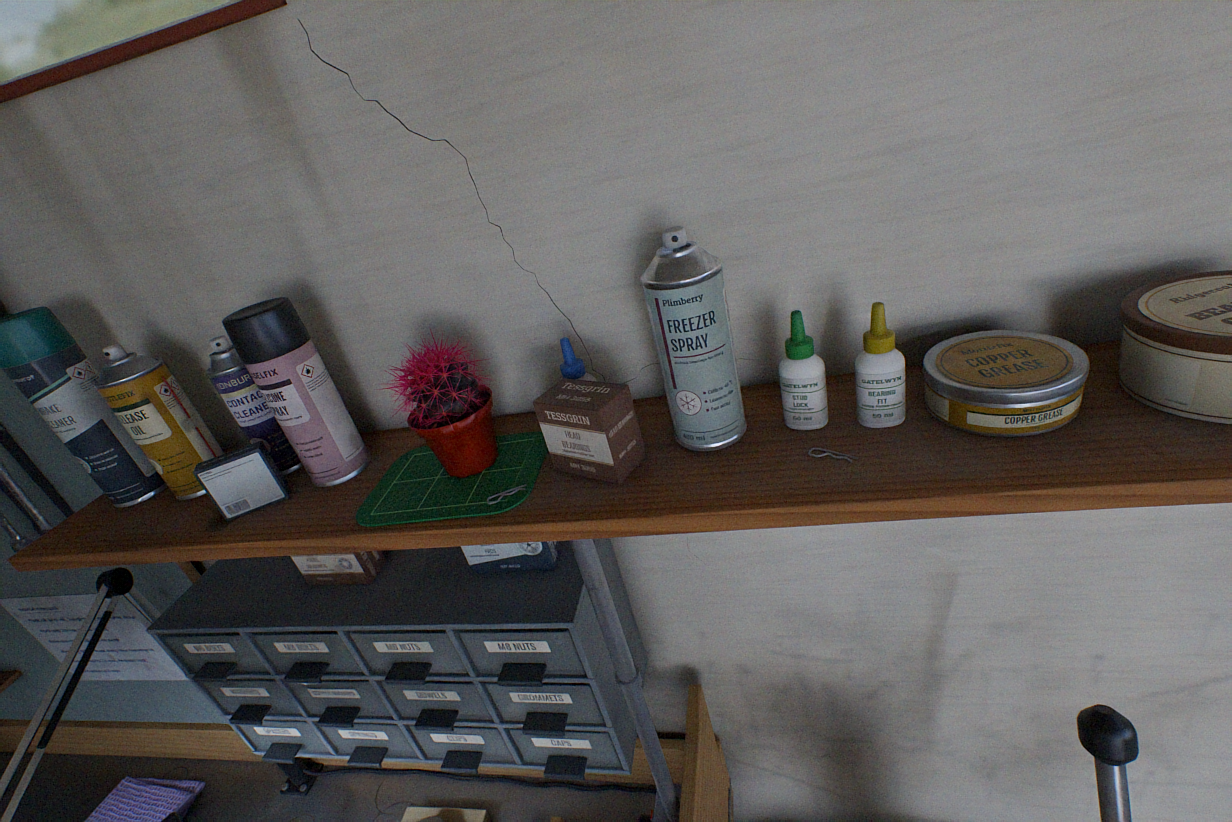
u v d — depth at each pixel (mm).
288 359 580
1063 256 507
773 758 941
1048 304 528
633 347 622
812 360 495
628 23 478
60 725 1286
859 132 487
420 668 687
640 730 643
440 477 598
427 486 589
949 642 750
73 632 1060
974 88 459
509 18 491
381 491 602
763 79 480
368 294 647
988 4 433
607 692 683
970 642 744
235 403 647
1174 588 652
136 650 1055
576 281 596
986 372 465
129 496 714
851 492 442
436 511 547
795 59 470
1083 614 691
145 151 610
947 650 758
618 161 532
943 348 512
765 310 576
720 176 523
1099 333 533
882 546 694
